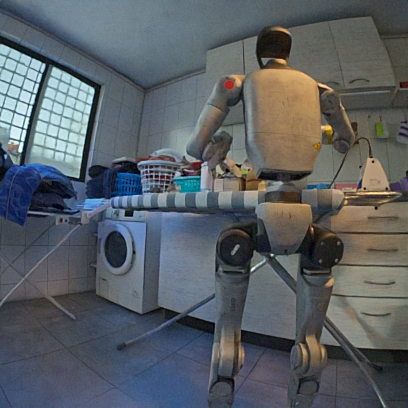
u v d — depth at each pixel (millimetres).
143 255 1604
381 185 630
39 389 606
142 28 1625
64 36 1616
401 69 1196
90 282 2004
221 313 548
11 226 1413
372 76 1094
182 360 1019
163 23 1574
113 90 2235
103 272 1835
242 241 521
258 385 809
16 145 3534
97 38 1705
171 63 2117
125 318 1484
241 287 543
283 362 984
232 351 500
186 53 1957
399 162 1214
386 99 1176
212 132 605
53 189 1310
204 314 1323
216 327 562
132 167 2086
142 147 2523
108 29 1607
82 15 1407
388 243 855
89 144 2100
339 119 590
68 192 1339
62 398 599
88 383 731
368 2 1018
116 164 2106
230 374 482
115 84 2251
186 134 2209
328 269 545
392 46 1225
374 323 827
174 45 1847
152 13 1461
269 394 739
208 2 1344
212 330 1353
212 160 842
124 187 1969
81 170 2039
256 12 1393
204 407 675
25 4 1148
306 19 1364
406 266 799
